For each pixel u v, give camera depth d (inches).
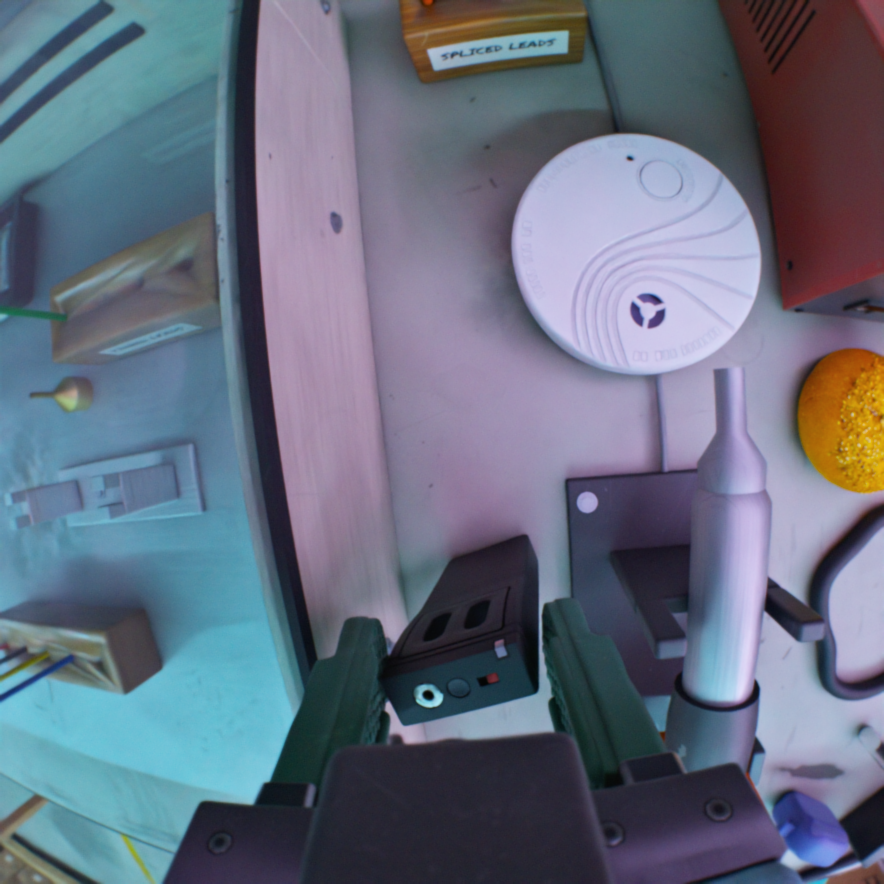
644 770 3.03
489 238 8.45
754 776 7.21
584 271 6.88
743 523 5.02
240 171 4.65
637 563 8.01
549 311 7.12
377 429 9.19
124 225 9.51
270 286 5.36
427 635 6.06
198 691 11.79
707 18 6.37
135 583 11.45
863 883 38.69
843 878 41.29
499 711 10.39
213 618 11.13
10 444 11.61
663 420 8.37
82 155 9.32
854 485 7.25
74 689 13.13
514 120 7.83
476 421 9.22
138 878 76.10
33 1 3.05
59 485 10.35
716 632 5.45
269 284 5.33
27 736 15.12
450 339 8.99
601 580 9.16
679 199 6.28
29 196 9.88
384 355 9.27
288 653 5.94
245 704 11.53
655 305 6.89
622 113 7.42
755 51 5.58
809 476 8.21
